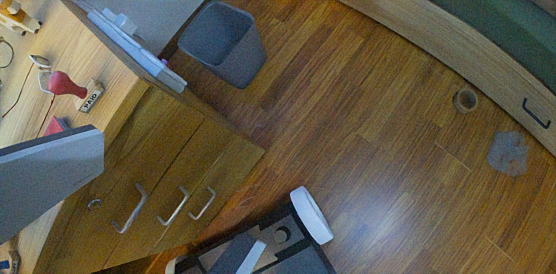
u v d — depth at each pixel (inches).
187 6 42.31
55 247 12.75
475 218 30.72
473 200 31.28
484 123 32.70
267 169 39.06
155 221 22.51
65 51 12.98
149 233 22.91
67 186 3.07
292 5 43.42
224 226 38.90
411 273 31.57
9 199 2.16
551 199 27.50
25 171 2.29
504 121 31.86
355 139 36.98
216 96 43.23
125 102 11.07
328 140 37.83
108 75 11.45
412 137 35.12
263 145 39.87
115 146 13.16
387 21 36.38
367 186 35.40
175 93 17.80
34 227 11.19
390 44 38.26
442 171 33.22
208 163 24.40
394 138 35.71
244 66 37.19
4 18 12.13
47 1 15.43
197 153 21.48
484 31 23.65
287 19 43.07
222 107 42.60
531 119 27.35
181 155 19.59
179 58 46.63
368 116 37.13
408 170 34.45
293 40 42.04
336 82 39.13
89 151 3.24
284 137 39.38
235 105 42.13
